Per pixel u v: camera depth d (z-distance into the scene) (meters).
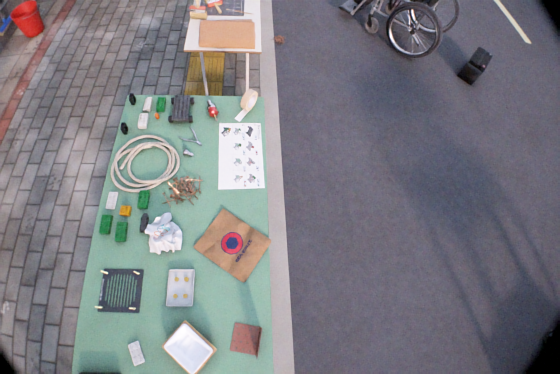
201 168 1.047
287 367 1.388
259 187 1.030
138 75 2.210
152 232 0.869
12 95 2.036
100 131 1.942
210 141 1.104
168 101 1.179
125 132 1.076
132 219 0.937
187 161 1.055
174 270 0.869
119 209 0.949
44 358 1.276
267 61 2.390
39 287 1.441
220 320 0.821
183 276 0.865
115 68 2.230
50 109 1.999
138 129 1.103
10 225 1.577
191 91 2.171
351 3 2.768
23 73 2.158
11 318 1.337
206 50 1.601
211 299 0.846
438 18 2.147
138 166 1.029
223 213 0.965
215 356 0.775
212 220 0.959
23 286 1.429
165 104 1.165
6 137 1.857
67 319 1.387
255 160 1.081
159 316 0.810
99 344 0.755
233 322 0.821
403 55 2.599
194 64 2.308
